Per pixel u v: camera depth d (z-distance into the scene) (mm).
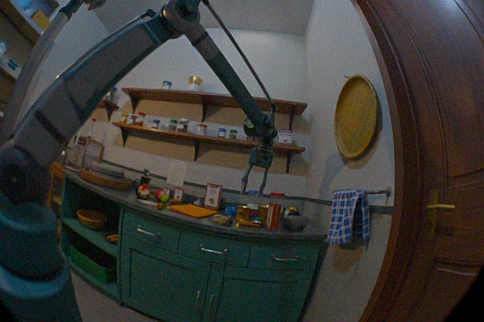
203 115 1558
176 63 1817
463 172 157
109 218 1302
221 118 1564
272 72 1681
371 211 475
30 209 138
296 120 1503
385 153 472
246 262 711
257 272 687
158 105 1662
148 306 618
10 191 111
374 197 482
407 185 340
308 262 676
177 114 1612
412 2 316
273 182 1352
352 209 475
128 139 1572
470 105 147
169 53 1880
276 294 632
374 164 529
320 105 1233
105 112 1705
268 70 1692
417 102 395
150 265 727
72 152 1275
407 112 413
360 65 677
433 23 244
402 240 284
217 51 573
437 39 248
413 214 304
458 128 199
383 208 413
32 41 870
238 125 1530
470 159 137
